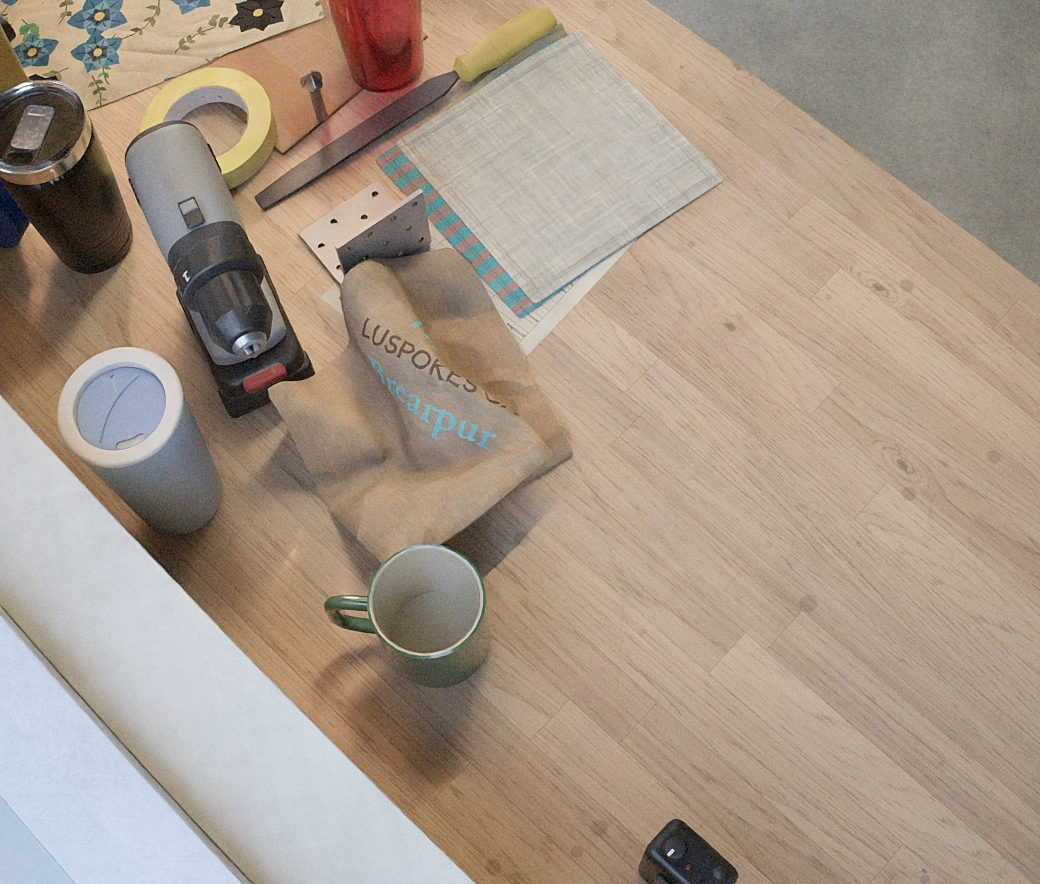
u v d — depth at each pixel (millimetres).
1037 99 2320
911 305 1149
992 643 1032
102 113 1253
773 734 1011
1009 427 1103
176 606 841
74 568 853
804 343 1138
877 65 2353
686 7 2413
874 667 1028
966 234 1176
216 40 1278
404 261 1154
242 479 1103
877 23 2391
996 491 1081
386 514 1044
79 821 757
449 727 1020
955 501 1079
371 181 1212
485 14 1284
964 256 1167
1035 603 1043
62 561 855
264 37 1273
